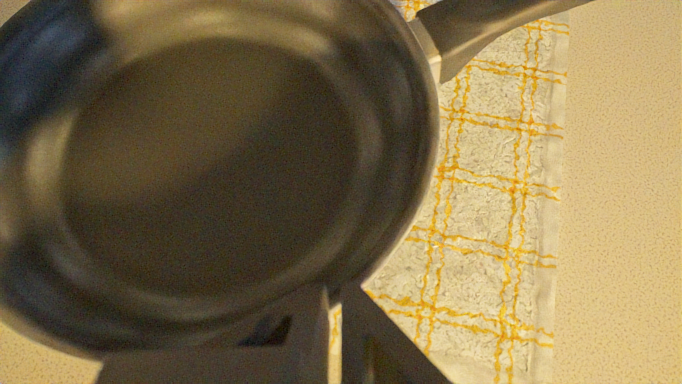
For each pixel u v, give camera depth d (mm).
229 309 207
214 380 76
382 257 184
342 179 236
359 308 118
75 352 171
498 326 212
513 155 245
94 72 258
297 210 230
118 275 218
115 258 222
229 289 215
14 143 231
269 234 226
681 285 222
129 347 177
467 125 252
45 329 177
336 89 256
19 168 229
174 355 80
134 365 79
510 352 207
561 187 242
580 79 267
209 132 247
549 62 267
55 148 242
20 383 209
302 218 229
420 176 198
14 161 229
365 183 231
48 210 228
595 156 249
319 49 262
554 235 228
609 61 272
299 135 246
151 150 243
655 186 242
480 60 268
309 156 241
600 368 209
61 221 227
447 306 215
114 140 246
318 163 240
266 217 229
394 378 111
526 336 210
